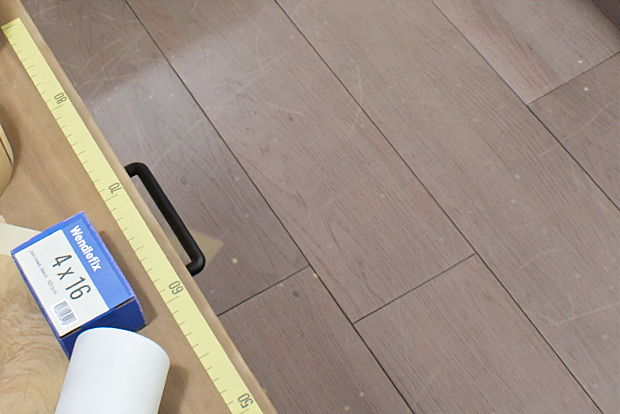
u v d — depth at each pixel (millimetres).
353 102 2175
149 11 2387
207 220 2101
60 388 971
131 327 980
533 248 1947
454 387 1846
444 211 2019
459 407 1826
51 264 990
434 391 1849
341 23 2278
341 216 2053
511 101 2109
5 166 1086
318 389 1891
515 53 2162
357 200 2063
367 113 2156
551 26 2178
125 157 2208
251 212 2092
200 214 2111
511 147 2058
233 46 2298
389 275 1974
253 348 1953
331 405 1872
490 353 1864
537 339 1860
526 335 1868
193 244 1131
